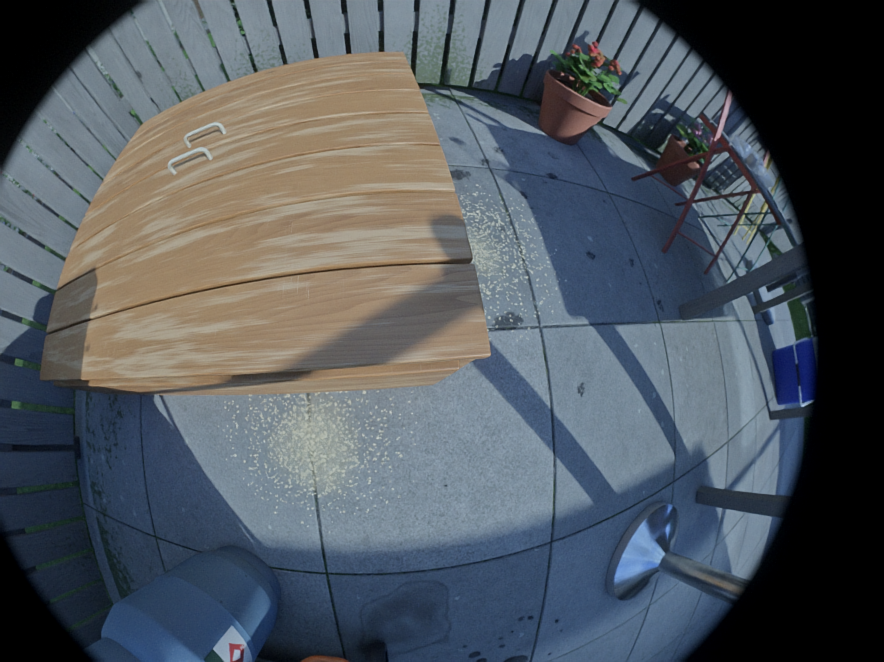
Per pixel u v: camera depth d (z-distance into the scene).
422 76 0.676
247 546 0.440
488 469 0.481
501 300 0.556
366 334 0.295
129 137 0.522
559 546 0.433
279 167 0.357
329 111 0.396
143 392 0.436
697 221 0.674
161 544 0.423
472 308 0.301
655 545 0.350
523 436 0.493
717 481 0.419
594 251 0.591
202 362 0.289
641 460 0.466
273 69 0.485
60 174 0.288
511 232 0.596
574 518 0.446
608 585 0.380
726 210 0.763
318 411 0.507
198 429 0.496
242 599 0.284
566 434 0.491
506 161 0.659
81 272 0.333
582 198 0.637
